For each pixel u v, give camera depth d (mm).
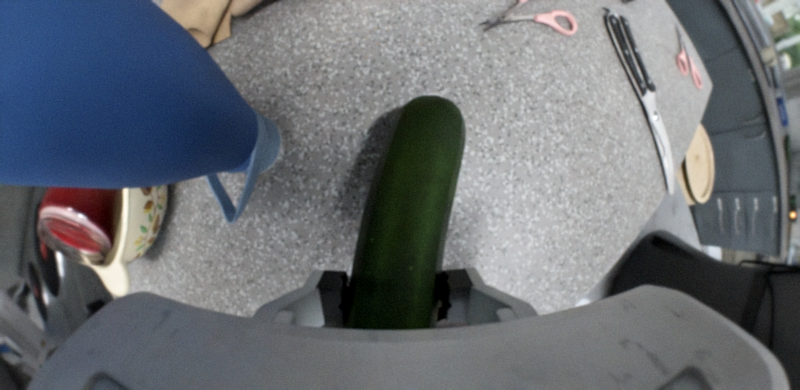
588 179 183
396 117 141
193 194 184
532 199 182
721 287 115
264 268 181
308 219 183
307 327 59
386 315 87
